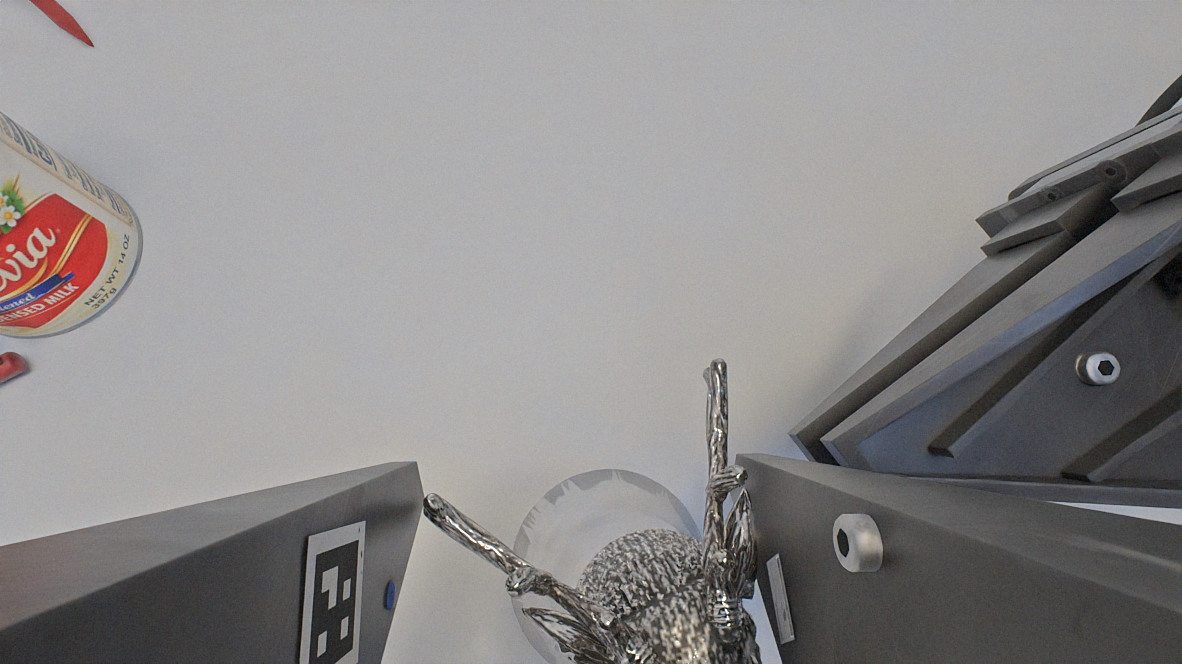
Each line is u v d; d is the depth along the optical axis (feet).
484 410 0.908
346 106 1.029
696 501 0.895
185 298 0.921
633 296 0.974
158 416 0.873
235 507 0.232
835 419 0.410
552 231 0.994
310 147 1.003
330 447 0.878
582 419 0.915
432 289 0.953
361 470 0.345
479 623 0.830
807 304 0.992
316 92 1.032
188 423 0.873
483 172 1.014
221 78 1.026
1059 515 0.187
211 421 0.876
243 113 1.011
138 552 0.164
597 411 0.920
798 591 0.288
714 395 0.394
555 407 0.917
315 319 0.927
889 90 1.118
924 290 1.014
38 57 1.011
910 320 0.997
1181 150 0.376
